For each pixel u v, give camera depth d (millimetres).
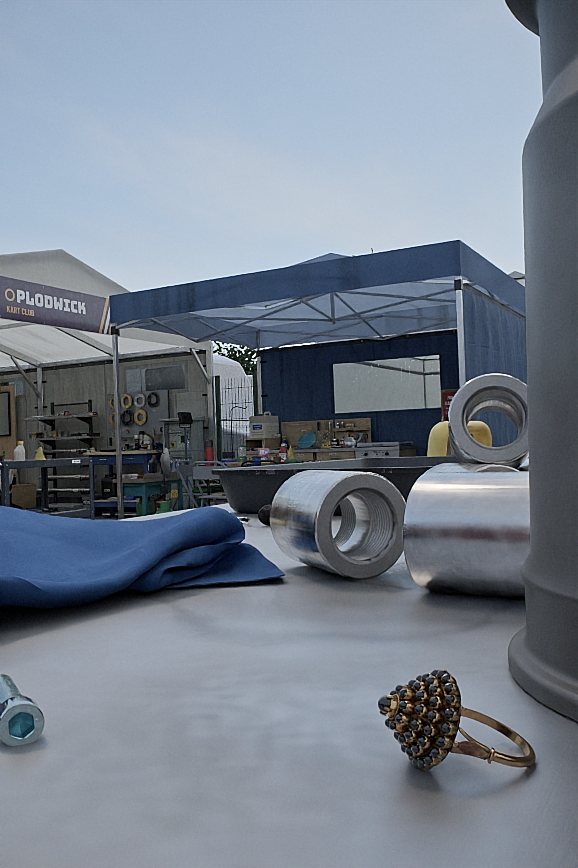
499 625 254
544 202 185
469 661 215
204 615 286
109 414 11118
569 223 174
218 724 173
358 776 143
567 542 177
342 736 163
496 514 281
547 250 184
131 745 162
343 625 263
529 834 120
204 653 233
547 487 186
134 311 7486
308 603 301
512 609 277
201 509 380
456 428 408
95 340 10712
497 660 215
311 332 9691
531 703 179
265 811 131
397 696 146
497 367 6779
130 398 10885
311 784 141
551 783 137
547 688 175
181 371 13779
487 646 229
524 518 274
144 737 167
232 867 114
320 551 340
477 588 293
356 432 9284
